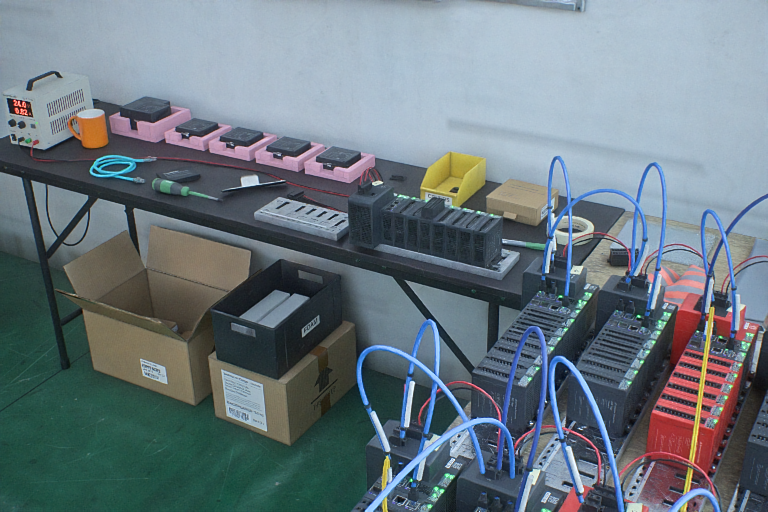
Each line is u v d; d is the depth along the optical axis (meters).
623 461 1.507
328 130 2.808
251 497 2.615
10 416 2.951
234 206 2.471
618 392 1.499
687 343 1.661
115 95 3.195
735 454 1.516
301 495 2.618
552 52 2.358
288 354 2.725
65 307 3.512
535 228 2.327
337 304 2.907
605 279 2.005
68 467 2.739
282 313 2.841
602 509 1.212
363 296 3.013
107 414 2.950
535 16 2.341
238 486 2.655
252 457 2.760
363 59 2.643
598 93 2.342
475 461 1.310
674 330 1.663
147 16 2.977
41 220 3.689
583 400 1.539
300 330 2.753
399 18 2.533
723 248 2.113
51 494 2.642
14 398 3.032
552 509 1.269
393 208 2.197
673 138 2.295
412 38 2.538
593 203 2.443
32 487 2.668
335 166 2.611
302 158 2.660
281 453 2.773
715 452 1.480
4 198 3.750
